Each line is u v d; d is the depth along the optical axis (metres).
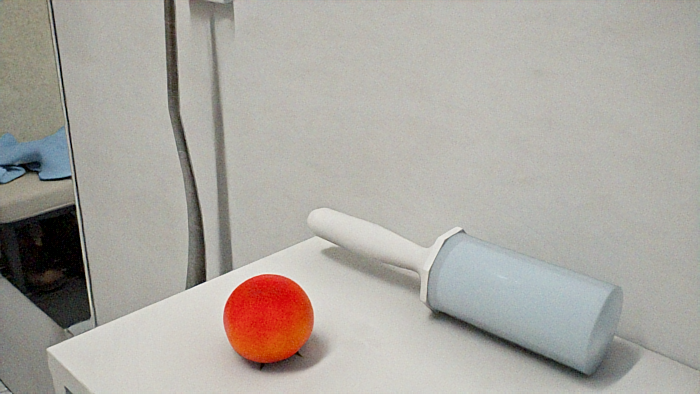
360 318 0.481
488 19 0.476
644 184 0.430
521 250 0.508
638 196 0.435
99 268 1.062
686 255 0.424
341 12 0.570
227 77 0.703
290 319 0.413
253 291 0.417
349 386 0.413
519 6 0.457
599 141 0.443
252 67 0.670
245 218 0.748
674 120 0.407
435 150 0.539
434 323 0.478
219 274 0.817
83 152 0.991
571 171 0.463
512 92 0.478
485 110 0.497
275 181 0.693
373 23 0.549
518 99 0.476
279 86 0.650
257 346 0.411
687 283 0.428
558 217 0.479
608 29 0.420
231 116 0.716
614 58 0.422
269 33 0.639
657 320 0.448
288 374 0.422
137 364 0.428
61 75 0.974
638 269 0.448
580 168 0.457
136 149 0.878
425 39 0.517
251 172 0.718
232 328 0.416
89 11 0.868
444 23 0.502
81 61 0.919
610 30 0.419
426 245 0.573
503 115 0.488
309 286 0.520
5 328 1.512
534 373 0.428
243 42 0.670
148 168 0.869
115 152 0.921
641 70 0.413
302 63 0.619
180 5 0.727
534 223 0.494
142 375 0.418
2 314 1.500
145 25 0.785
